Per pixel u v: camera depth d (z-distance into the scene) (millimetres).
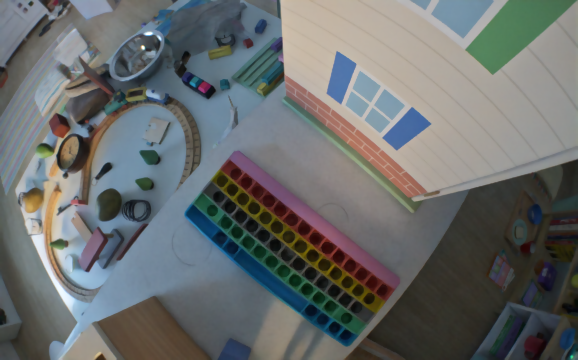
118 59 558
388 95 176
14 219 1102
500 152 124
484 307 977
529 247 950
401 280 287
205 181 316
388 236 299
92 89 556
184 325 278
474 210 1086
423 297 1008
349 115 249
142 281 289
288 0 159
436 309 992
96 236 441
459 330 960
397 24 115
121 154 560
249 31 630
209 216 300
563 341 444
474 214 1082
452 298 999
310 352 270
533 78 72
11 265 1030
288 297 279
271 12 1355
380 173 303
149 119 578
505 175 133
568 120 67
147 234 303
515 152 113
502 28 69
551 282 859
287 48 222
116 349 161
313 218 293
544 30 52
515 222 1043
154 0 1444
